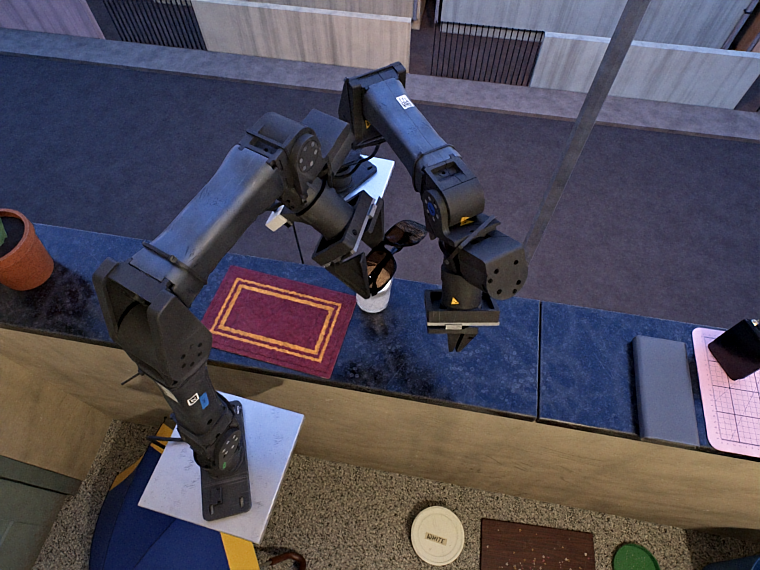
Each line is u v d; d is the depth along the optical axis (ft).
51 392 4.784
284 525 5.255
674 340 3.095
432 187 1.965
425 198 1.996
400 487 5.442
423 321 3.173
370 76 2.244
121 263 1.518
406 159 2.103
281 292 3.273
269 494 2.599
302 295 3.260
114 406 5.176
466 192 1.917
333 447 4.931
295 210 2.051
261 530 2.512
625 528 5.222
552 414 2.861
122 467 5.566
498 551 5.084
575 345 3.082
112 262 1.509
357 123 2.380
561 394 2.922
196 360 1.720
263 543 5.169
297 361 3.023
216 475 2.599
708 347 3.044
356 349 3.076
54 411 4.865
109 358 3.644
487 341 3.099
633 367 3.005
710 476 3.431
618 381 2.961
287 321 3.163
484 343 3.092
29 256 3.107
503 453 3.921
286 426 2.780
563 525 5.240
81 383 4.527
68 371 4.222
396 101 2.177
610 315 3.187
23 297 3.280
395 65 2.271
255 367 3.020
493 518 5.278
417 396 2.923
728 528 4.805
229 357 3.053
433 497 5.388
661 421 2.751
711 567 4.866
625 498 4.503
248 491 2.576
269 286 3.297
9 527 4.663
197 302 3.253
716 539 5.165
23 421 4.493
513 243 1.888
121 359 3.608
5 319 3.197
